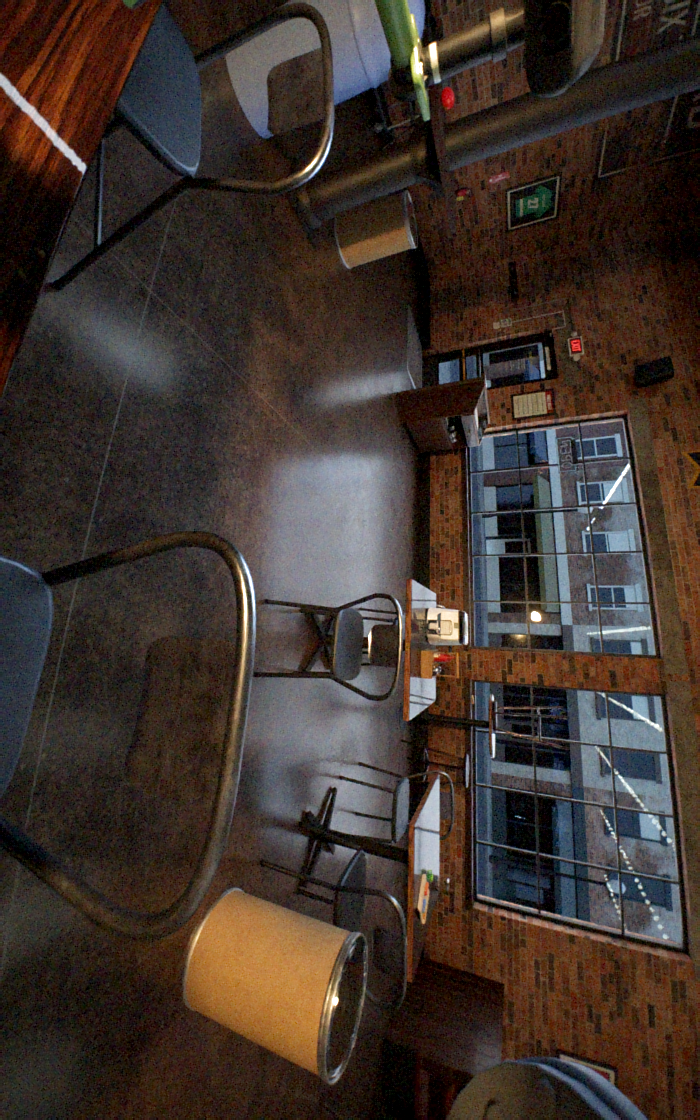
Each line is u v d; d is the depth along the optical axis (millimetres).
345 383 3363
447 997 3967
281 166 2474
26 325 316
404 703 2016
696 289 5337
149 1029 1299
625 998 3762
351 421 3457
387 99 4651
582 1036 3798
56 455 1149
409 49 334
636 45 3978
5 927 946
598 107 2015
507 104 2113
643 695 4514
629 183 5364
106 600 1279
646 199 5549
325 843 2500
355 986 1463
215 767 454
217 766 454
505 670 5030
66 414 1180
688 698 4241
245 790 1886
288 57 1879
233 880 1765
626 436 5324
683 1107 3356
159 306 1529
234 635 1874
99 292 1290
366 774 3408
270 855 2043
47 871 448
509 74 4337
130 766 480
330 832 2506
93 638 1231
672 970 3690
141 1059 1256
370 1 1683
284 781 2208
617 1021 3732
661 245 5691
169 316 1576
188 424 1656
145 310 1466
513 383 6158
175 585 1555
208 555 1737
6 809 977
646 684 4429
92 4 366
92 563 566
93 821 1190
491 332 6401
